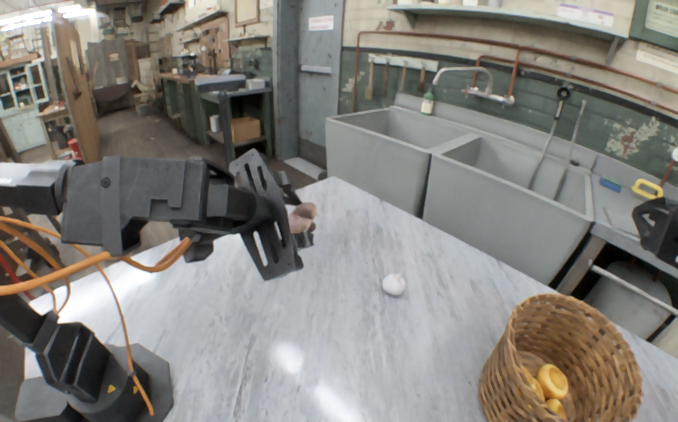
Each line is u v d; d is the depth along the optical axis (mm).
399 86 1624
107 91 5213
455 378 412
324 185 1022
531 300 381
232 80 585
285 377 409
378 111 1543
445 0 1101
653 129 721
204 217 197
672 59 565
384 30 1540
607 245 1005
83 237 141
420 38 1397
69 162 146
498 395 310
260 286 585
